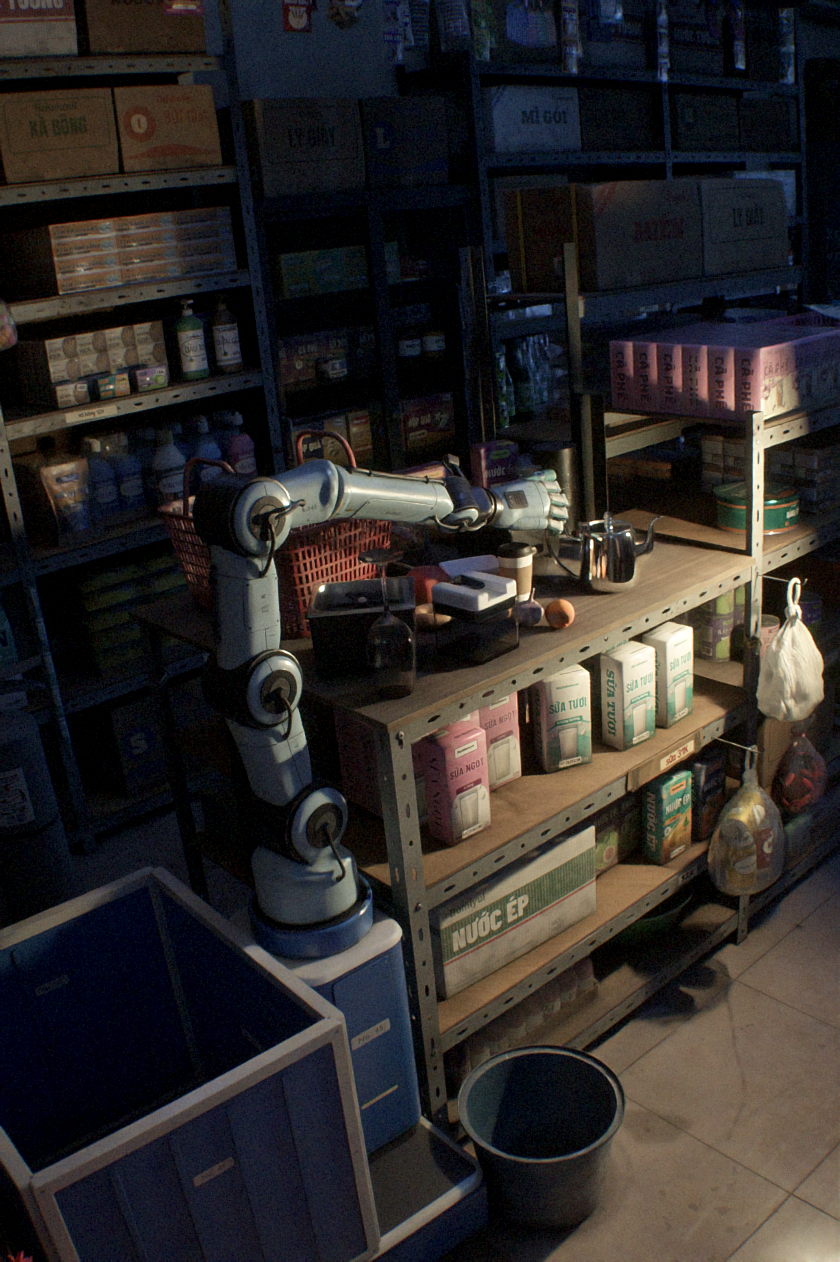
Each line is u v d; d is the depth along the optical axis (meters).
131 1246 1.333
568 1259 1.795
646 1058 2.252
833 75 5.002
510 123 3.702
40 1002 1.787
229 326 3.197
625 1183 1.943
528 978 2.048
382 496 1.661
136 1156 1.306
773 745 2.565
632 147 4.131
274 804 1.644
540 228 2.537
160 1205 1.348
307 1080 1.462
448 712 1.741
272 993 1.616
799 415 2.239
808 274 2.990
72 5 2.643
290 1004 1.575
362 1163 1.572
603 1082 1.929
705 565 2.189
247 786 2.106
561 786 2.068
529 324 3.933
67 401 2.917
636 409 2.398
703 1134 2.033
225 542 1.483
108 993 1.870
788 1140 1.988
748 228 2.795
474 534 2.294
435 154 3.550
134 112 2.825
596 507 2.552
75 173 2.764
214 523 1.476
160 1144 1.326
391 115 3.399
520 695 2.221
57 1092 1.846
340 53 3.585
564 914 2.144
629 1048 2.287
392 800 1.716
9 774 2.645
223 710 1.569
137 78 3.105
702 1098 2.124
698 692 2.393
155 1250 1.360
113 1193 1.295
